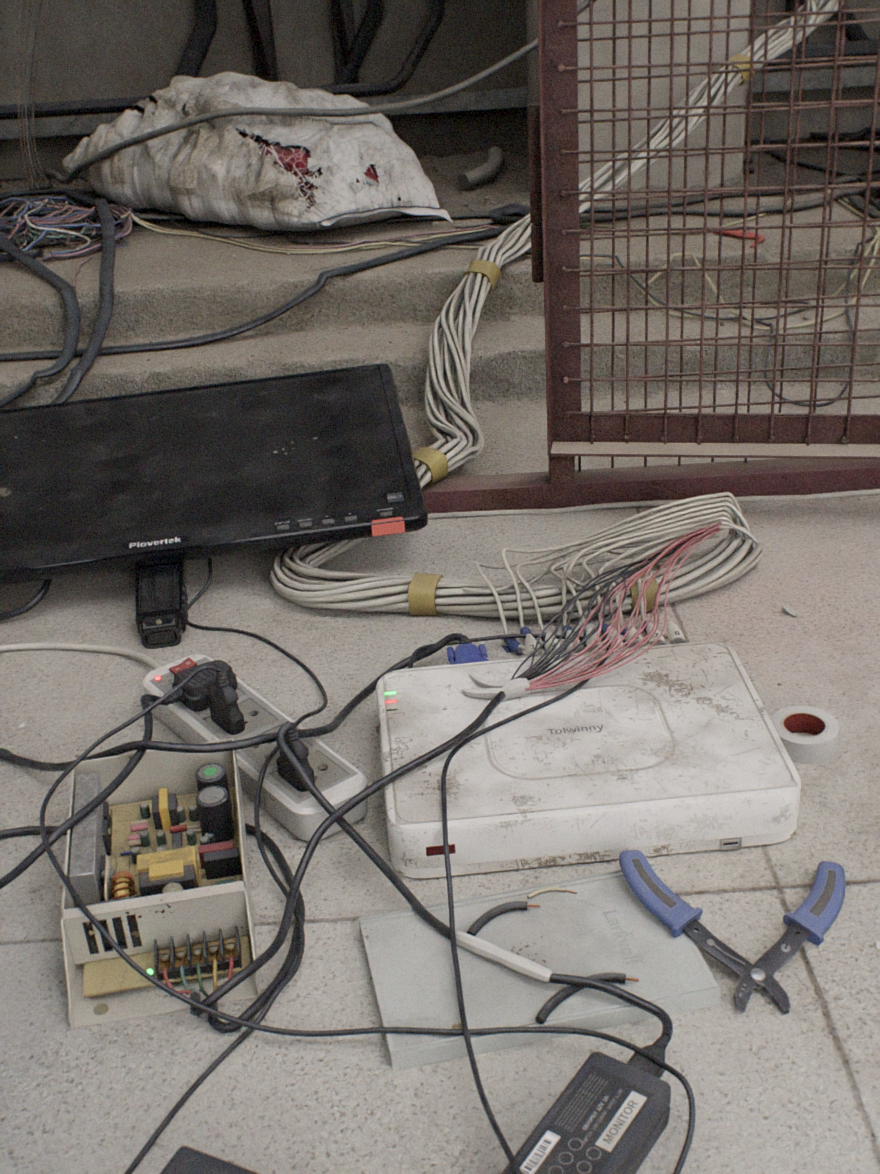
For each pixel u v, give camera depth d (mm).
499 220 1928
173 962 881
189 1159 720
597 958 880
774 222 1882
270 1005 867
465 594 1266
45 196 2207
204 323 1809
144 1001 883
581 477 1456
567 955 884
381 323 1809
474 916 920
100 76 2837
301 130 1974
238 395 1526
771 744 1007
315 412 1488
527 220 1818
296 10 2780
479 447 1506
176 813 1008
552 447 1388
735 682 1079
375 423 1463
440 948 896
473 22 2792
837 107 1292
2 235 1934
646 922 905
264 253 1900
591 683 1090
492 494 1447
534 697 1077
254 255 1893
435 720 1058
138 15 2783
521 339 1733
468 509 1455
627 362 1343
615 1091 763
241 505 1356
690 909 899
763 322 1718
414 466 1390
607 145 2028
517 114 2876
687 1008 850
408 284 1788
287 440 1446
